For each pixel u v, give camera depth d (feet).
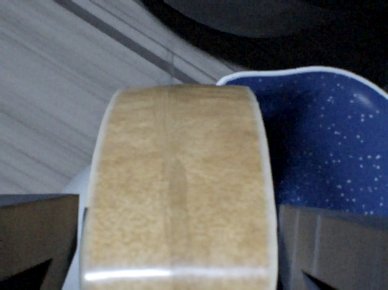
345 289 0.358
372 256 0.327
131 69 1.466
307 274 0.428
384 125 1.073
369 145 1.105
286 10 1.297
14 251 0.358
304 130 1.137
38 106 1.354
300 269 0.432
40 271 0.419
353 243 0.350
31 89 1.355
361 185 1.139
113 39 1.462
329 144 1.140
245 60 1.607
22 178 1.307
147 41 1.499
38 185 1.318
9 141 1.312
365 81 1.026
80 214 1.160
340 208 1.184
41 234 0.401
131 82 1.459
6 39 1.355
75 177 1.303
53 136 1.354
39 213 0.395
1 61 1.340
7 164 1.300
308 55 1.697
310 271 0.413
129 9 1.496
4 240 0.342
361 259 0.339
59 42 1.405
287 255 0.461
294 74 0.973
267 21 1.354
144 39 1.496
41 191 1.318
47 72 1.378
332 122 1.106
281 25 1.377
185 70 1.526
